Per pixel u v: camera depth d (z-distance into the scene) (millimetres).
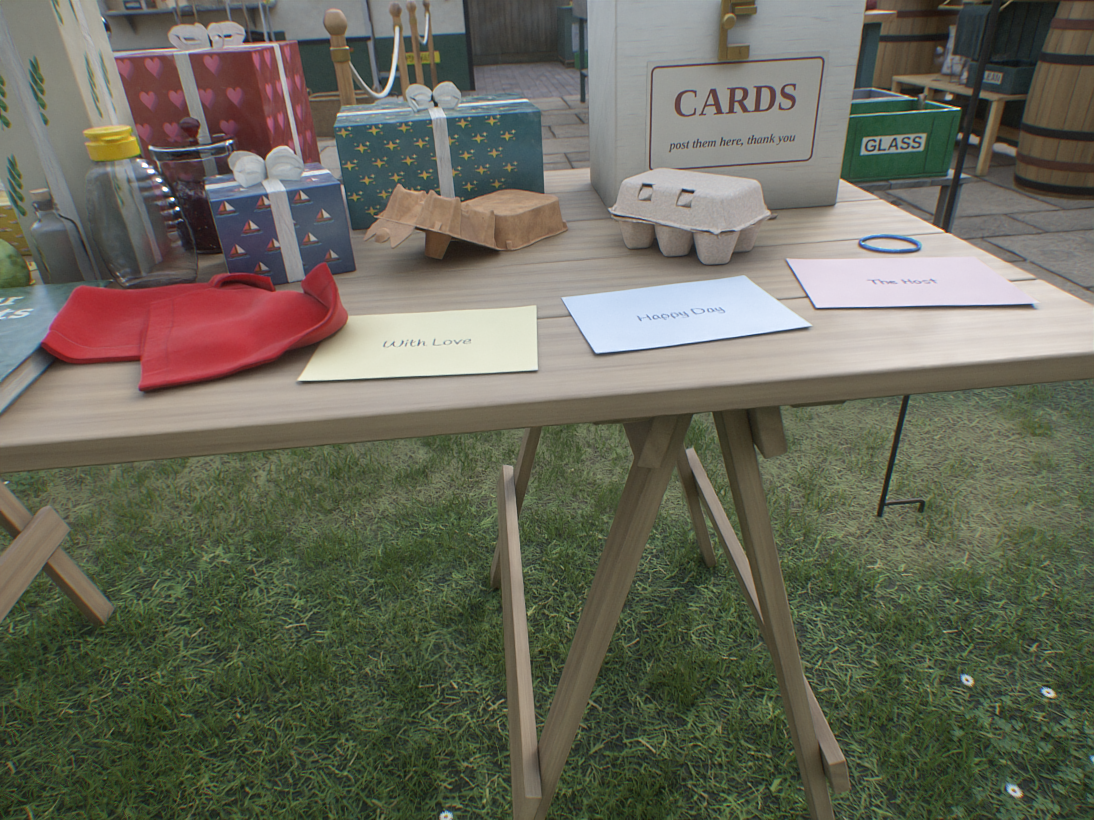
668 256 741
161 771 1079
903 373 513
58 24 646
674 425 565
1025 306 593
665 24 763
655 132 815
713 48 778
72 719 1185
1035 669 1180
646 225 748
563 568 1438
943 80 4412
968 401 1916
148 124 851
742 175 848
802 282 658
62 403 526
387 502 1653
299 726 1153
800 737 811
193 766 1101
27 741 1153
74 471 1828
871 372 512
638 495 629
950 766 1042
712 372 519
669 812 1005
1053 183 3513
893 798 1007
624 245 782
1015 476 1626
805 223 820
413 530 1562
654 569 1423
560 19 10512
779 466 1702
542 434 1874
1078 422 1804
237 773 1087
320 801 1043
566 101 7380
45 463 489
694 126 816
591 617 711
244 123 847
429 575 1439
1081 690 1129
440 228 703
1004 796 972
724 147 830
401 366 547
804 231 795
